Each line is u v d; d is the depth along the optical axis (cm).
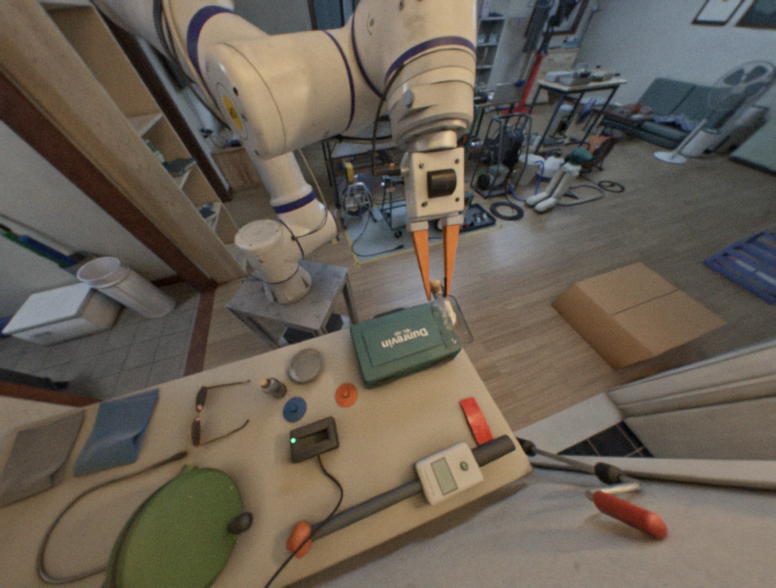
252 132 22.3
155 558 28.5
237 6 264.6
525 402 116.0
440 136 22.9
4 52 71.4
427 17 18.1
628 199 225.7
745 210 207.8
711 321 113.3
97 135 94.1
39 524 42.1
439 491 40.2
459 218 28.3
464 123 22.8
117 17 35.7
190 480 36.3
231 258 163.3
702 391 80.0
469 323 146.0
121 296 136.9
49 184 110.5
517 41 377.1
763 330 133.1
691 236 188.0
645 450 100.9
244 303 87.6
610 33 363.9
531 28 357.0
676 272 164.4
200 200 162.4
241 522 36.0
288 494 44.0
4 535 41.2
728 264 156.7
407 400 53.7
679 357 125.9
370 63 23.9
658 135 302.1
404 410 52.4
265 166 62.7
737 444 72.6
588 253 180.4
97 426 51.9
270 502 43.3
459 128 22.9
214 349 142.4
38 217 119.2
